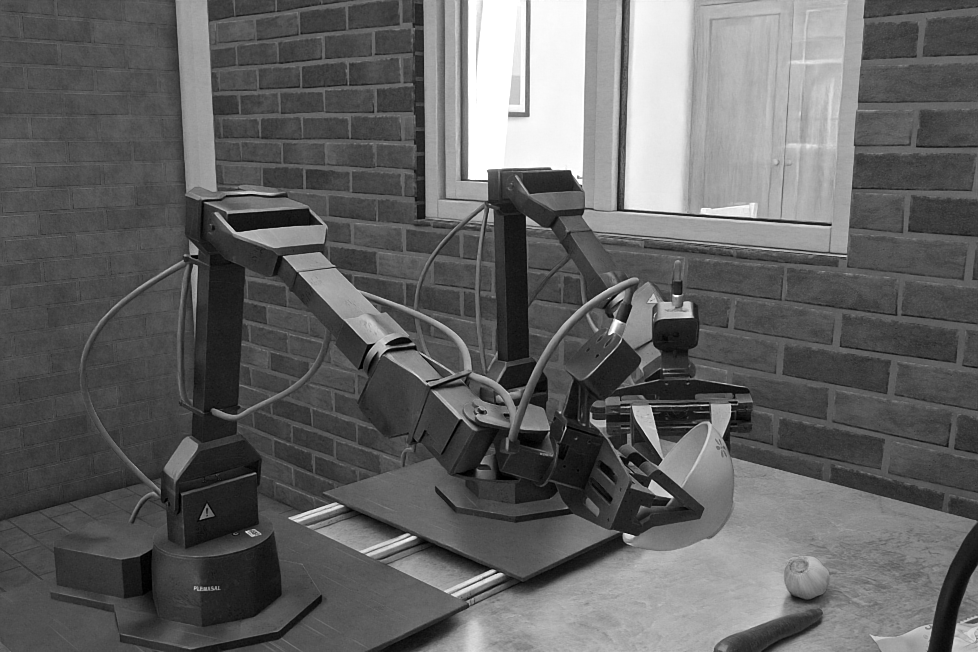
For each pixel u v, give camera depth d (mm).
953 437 1750
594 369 743
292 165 3009
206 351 959
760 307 1974
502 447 738
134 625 988
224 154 3259
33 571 2789
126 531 1107
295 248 859
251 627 984
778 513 1374
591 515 748
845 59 1826
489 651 1008
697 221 2092
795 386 1947
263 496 3364
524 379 1341
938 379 1751
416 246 2666
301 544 1204
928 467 1786
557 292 2338
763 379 1994
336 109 2818
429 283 2652
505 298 1312
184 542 993
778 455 1993
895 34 1721
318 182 2928
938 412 1759
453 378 761
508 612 1090
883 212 1778
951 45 1660
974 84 1645
